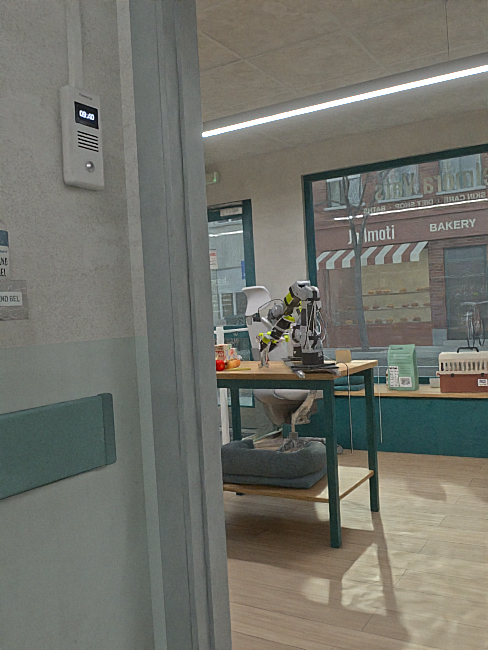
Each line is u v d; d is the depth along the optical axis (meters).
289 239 5.337
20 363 1.069
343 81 3.798
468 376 4.268
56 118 1.160
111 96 1.293
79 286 1.196
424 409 4.380
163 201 1.264
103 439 1.206
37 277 1.109
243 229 5.623
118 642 1.248
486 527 2.896
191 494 1.275
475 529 2.880
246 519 3.222
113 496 1.254
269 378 2.876
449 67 2.794
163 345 1.281
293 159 5.282
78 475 1.175
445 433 4.310
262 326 4.194
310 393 4.141
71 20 1.180
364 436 4.624
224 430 4.497
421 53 3.423
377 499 3.219
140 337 1.322
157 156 1.267
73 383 1.173
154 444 1.307
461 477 3.756
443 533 2.857
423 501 3.343
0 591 1.014
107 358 1.255
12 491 1.018
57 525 1.125
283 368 3.072
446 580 2.366
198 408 1.299
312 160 5.190
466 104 4.358
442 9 2.910
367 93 3.003
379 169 4.960
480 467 3.954
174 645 1.305
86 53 1.233
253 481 3.064
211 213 5.796
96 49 1.258
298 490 2.937
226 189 5.647
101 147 1.218
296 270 5.316
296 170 5.272
